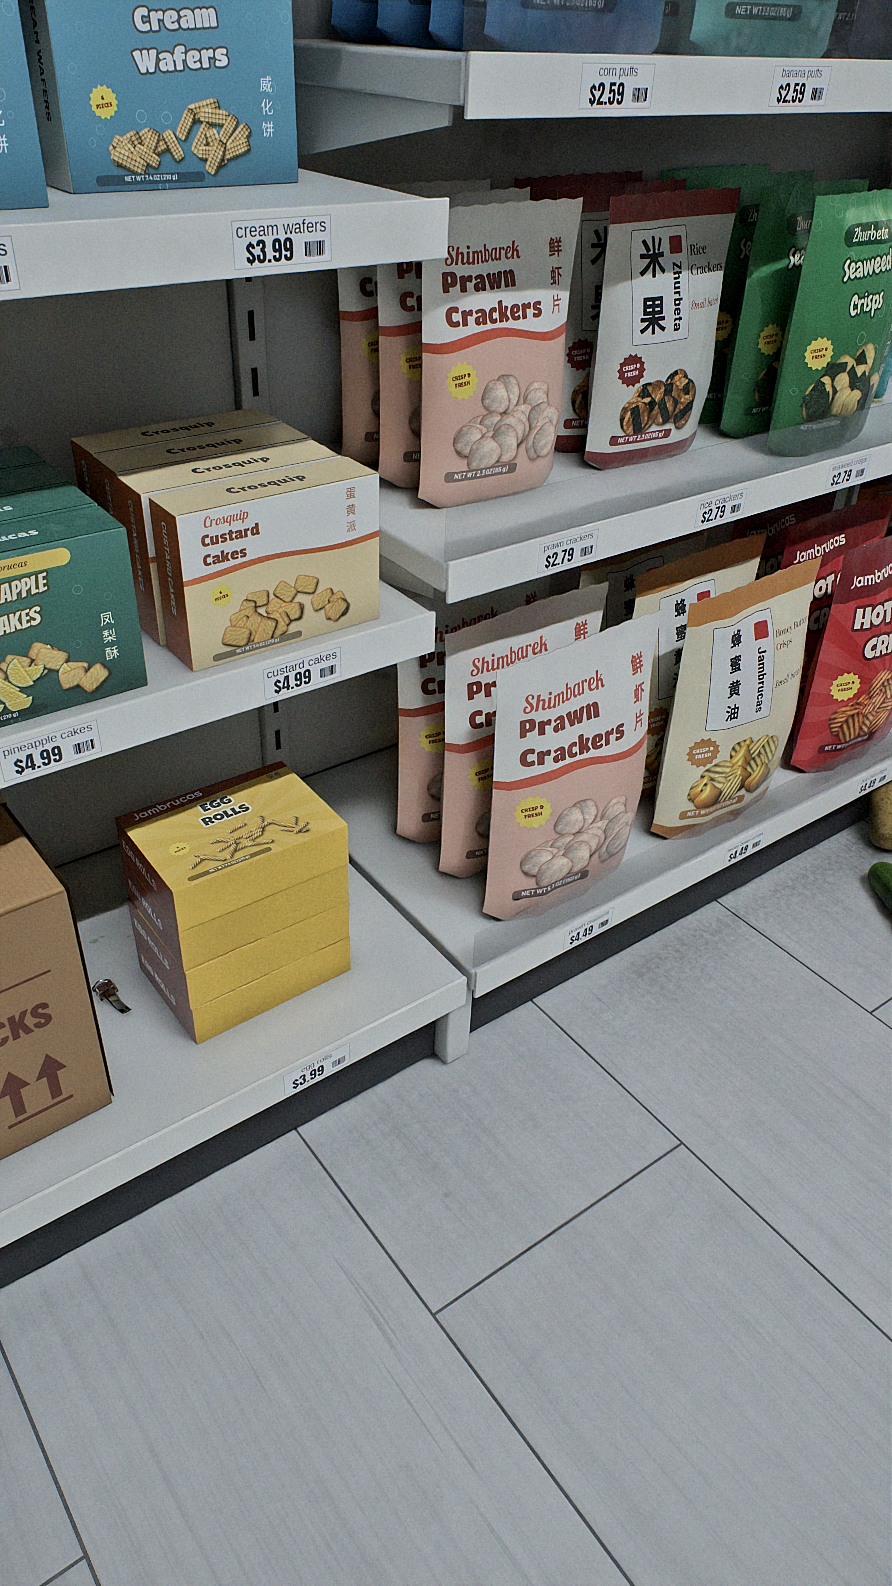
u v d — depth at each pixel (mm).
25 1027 826
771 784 1353
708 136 1221
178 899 885
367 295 973
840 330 1067
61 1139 897
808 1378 899
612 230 950
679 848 1242
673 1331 928
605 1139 1084
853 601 1242
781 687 1194
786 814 1298
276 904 957
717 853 1241
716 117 1214
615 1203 1026
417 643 900
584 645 1010
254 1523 799
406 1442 848
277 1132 1055
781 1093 1138
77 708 760
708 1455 848
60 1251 949
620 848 1168
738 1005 1238
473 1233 995
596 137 1134
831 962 1301
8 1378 877
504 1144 1075
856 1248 997
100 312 926
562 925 1129
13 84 607
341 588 851
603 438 1055
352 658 865
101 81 672
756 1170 1061
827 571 1315
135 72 681
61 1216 928
